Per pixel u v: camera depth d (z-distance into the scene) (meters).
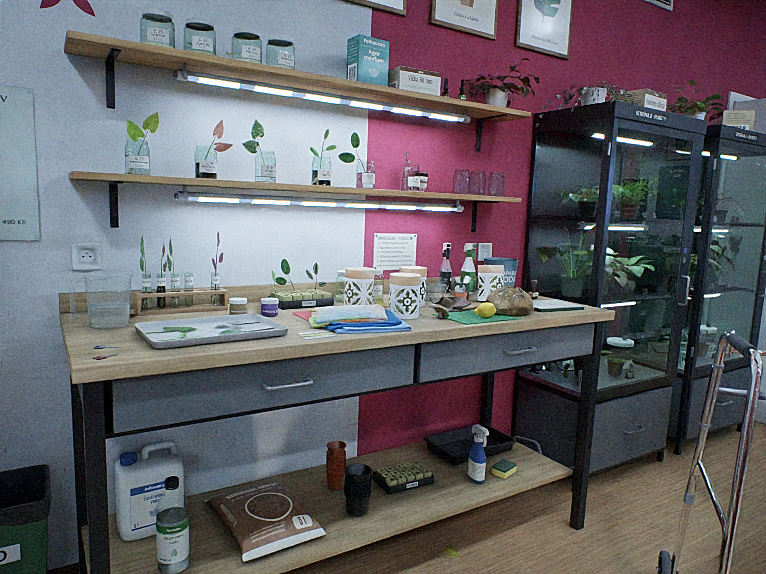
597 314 2.025
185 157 1.803
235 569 1.553
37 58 1.554
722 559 1.367
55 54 1.576
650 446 2.745
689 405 2.907
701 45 3.253
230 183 1.721
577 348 2.033
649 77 3.033
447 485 2.078
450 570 1.928
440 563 1.964
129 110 1.697
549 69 2.621
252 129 1.771
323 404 2.214
